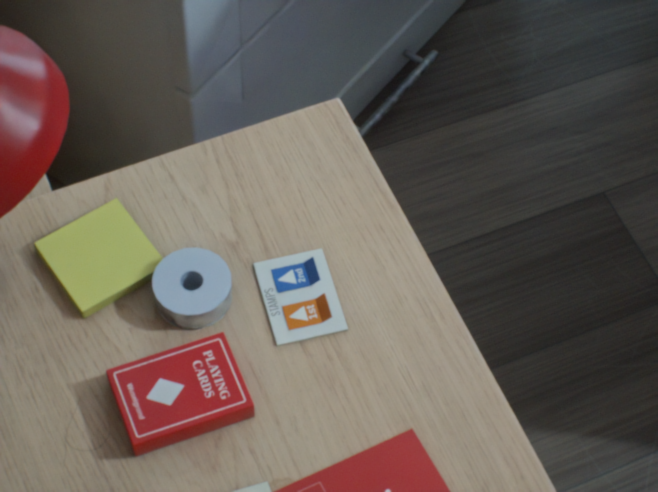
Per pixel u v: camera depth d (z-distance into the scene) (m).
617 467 1.903
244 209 1.211
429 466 1.087
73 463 1.086
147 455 1.091
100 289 1.156
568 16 2.323
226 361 1.112
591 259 2.076
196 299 1.138
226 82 1.784
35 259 1.182
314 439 1.100
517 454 1.096
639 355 1.993
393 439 1.099
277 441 1.099
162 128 1.829
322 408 1.114
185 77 1.705
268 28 1.802
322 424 1.107
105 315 1.155
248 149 1.244
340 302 1.165
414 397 1.121
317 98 2.059
